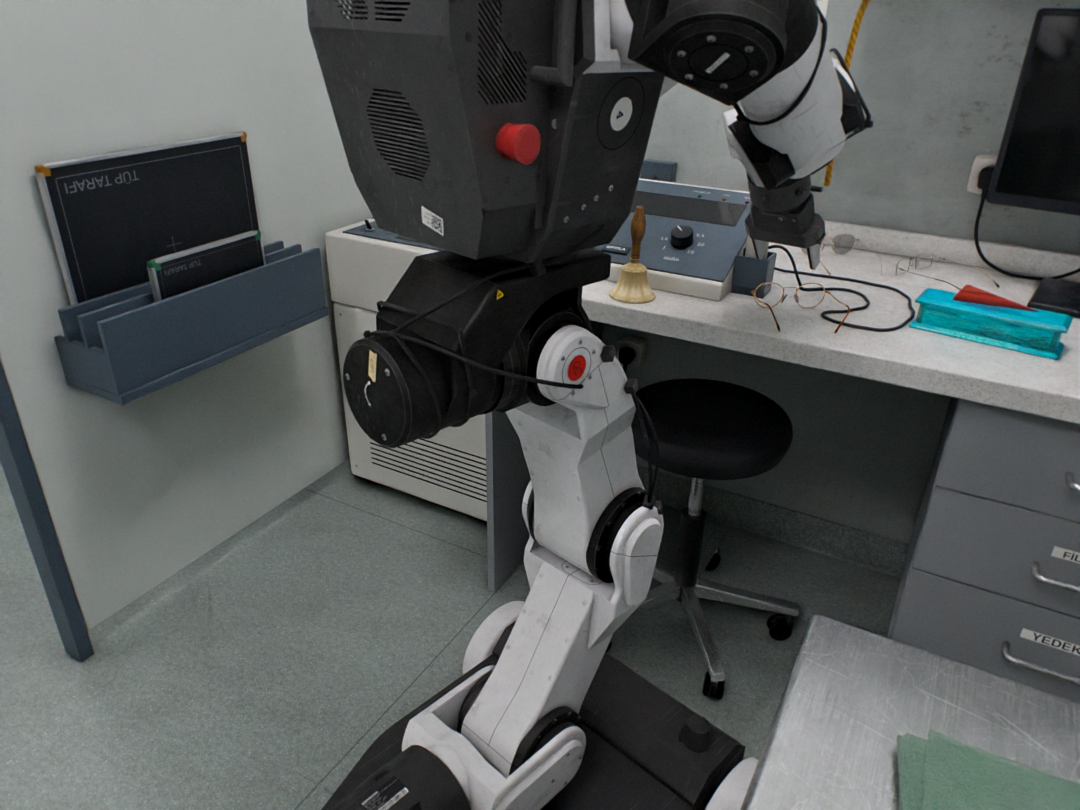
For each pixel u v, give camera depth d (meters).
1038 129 1.367
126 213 1.518
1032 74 1.345
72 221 1.431
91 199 1.452
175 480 1.800
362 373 0.791
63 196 1.407
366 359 0.778
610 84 0.705
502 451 1.777
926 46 1.530
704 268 1.423
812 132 0.764
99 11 1.410
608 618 1.131
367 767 1.280
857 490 1.958
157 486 1.760
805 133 0.762
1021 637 1.294
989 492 1.228
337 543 2.073
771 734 0.584
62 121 1.399
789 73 0.684
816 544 2.067
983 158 1.518
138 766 1.471
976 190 1.543
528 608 1.194
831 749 0.572
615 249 1.497
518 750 1.127
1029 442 1.171
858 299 1.429
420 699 1.620
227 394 1.873
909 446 1.852
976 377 1.144
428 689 1.644
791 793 0.540
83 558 1.641
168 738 1.527
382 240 1.935
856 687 0.624
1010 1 1.441
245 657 1.715
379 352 0.759
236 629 1.789
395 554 2.036
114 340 1.411
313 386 2.125
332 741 1.527
